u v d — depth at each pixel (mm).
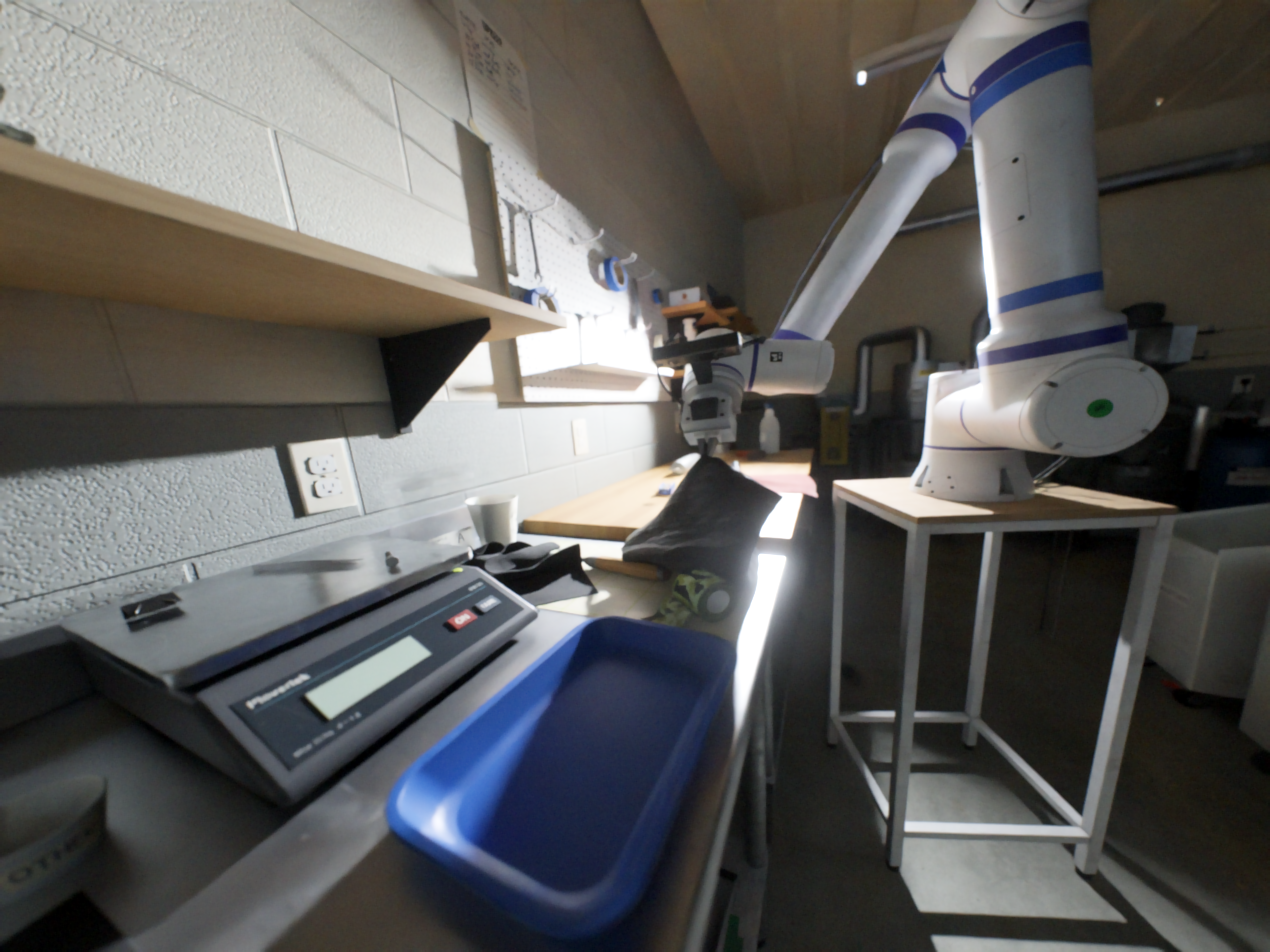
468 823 244
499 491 920
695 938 197
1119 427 566
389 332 630
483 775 277
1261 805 983
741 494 531
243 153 508
